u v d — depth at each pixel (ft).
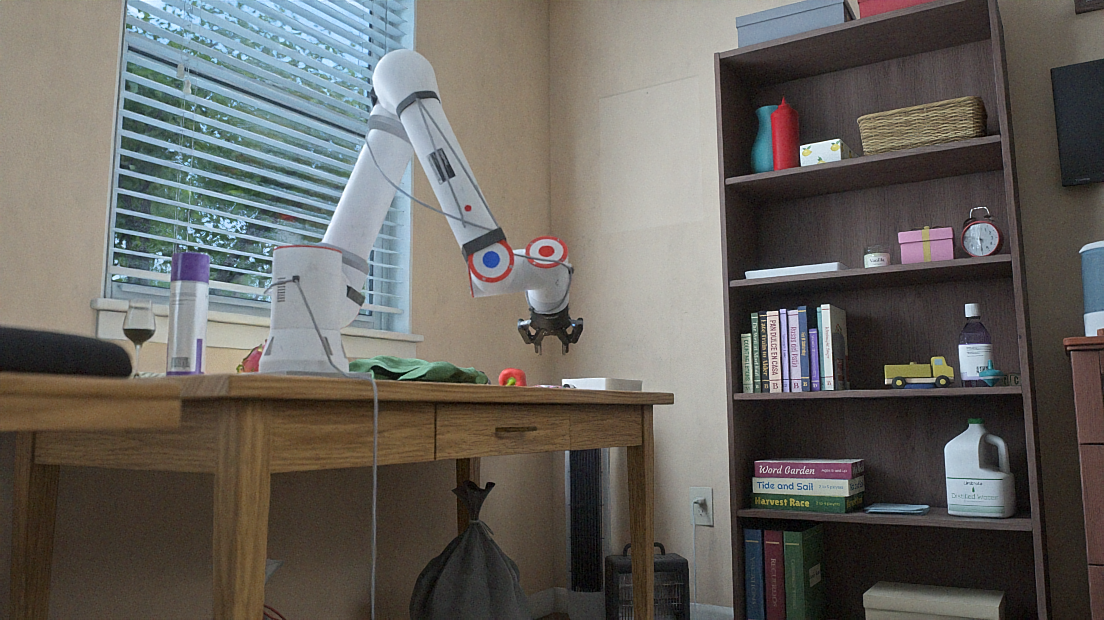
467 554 6.713
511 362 9.533
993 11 7.028
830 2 7.974
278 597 6.567
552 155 10.599
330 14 7.799
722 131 8.257
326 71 7.711
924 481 7.800
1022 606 7.256
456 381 5.910
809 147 7.884
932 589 7.369
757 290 8.314
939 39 7.928
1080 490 7.196
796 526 7.948
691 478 9.136
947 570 7.610
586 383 7.016
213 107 6.635
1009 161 6.842
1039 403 7.439
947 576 7.604
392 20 8.540
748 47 8.206
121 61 5.812
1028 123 7.731
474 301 9.037
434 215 8.580
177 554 5.867
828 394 7.446
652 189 9.783
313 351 4.504
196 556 5.992
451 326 8.672
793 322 7.868
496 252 4.683
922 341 7.946
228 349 6.367
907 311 8.048
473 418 5.195
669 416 9.355
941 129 7.319
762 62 8.453
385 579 7.576
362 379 4.224
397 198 8.383
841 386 7.805
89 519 5.361
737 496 7.817
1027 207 7.662
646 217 9.785
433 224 8.555
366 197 5.160
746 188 8.346
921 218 8.071
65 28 5.473
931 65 8.170
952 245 7.280
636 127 9.989
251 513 3.744
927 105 7.370
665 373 9.439
